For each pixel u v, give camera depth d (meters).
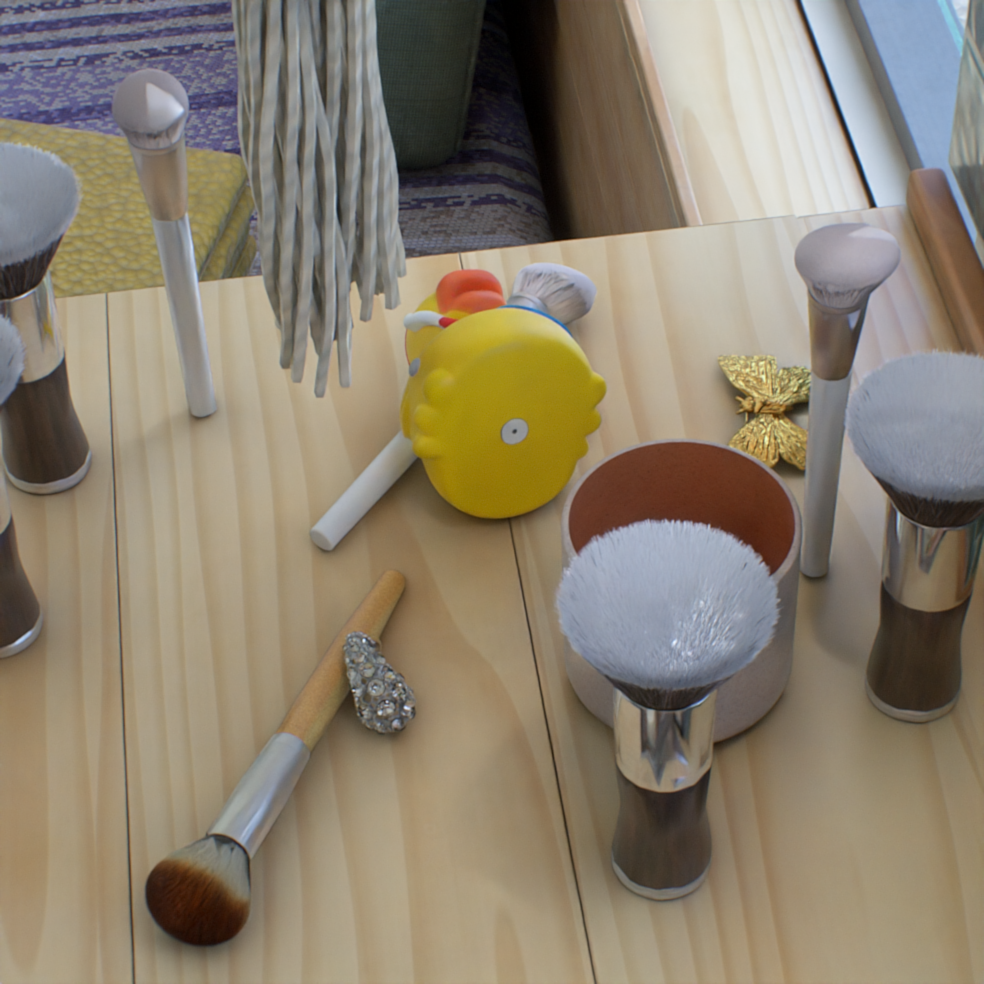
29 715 0.893
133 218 1.478
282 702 0.894
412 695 0.878
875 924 0.822
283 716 0.889
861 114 1.279
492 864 0.843
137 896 0.839
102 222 1.475
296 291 0.886
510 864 0.843
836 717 0.881
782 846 0.844
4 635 0.904
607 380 1.000
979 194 1.009
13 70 1.887
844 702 0.885
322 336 0.887
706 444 0.863
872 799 0.856
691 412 0.986
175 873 0.811
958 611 0.839
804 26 1.341
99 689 0.900
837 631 0.908
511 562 0.935
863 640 0.904
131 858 0.850
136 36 1.913
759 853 0.843
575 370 0.920
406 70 1.703
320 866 0.845
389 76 1.705
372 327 1.025
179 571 0.938
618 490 0.875
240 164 1.518
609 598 0.748
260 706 0.893
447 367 0.904
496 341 0.904
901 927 0.821
